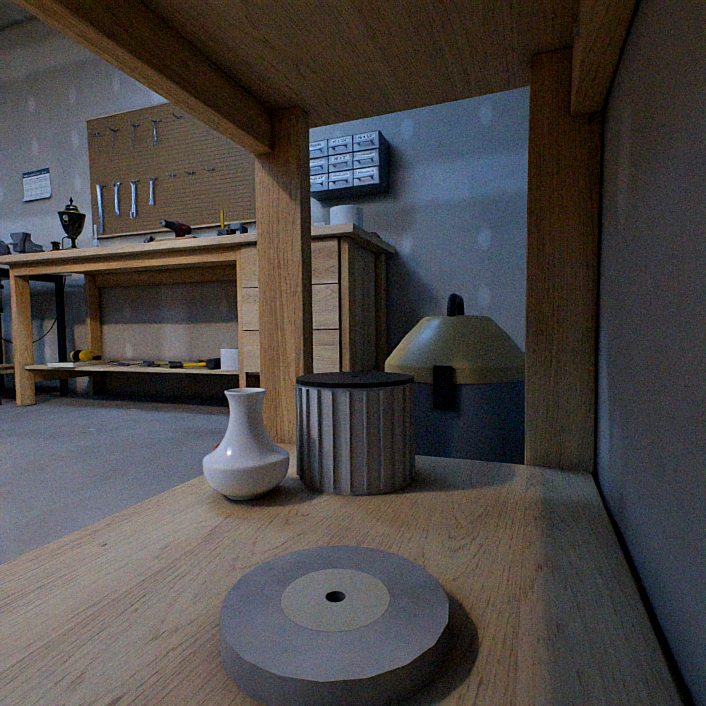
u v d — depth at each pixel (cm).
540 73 64.1
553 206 64.3
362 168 245.4
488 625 31.2
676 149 29.4
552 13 56.3
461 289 247.1
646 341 36.1
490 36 60.2
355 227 201.1
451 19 56.8
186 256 239.2
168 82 57.5
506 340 95.0
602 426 58.9
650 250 35.3
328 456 55.9
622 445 45.6
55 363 277.4
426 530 45.6
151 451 175.7
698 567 24.8
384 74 68.4
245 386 230.7
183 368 254.1
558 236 64.3
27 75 352.8
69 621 32.4
